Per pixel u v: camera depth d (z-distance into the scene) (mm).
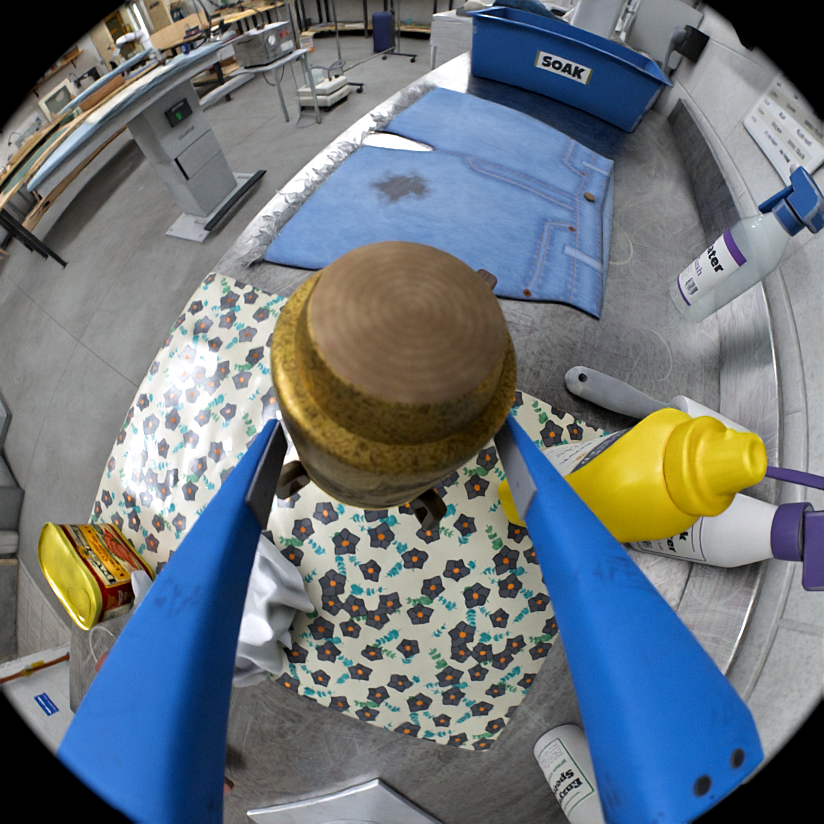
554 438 264
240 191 1399
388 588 230
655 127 472
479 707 202
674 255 335
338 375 64
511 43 353
